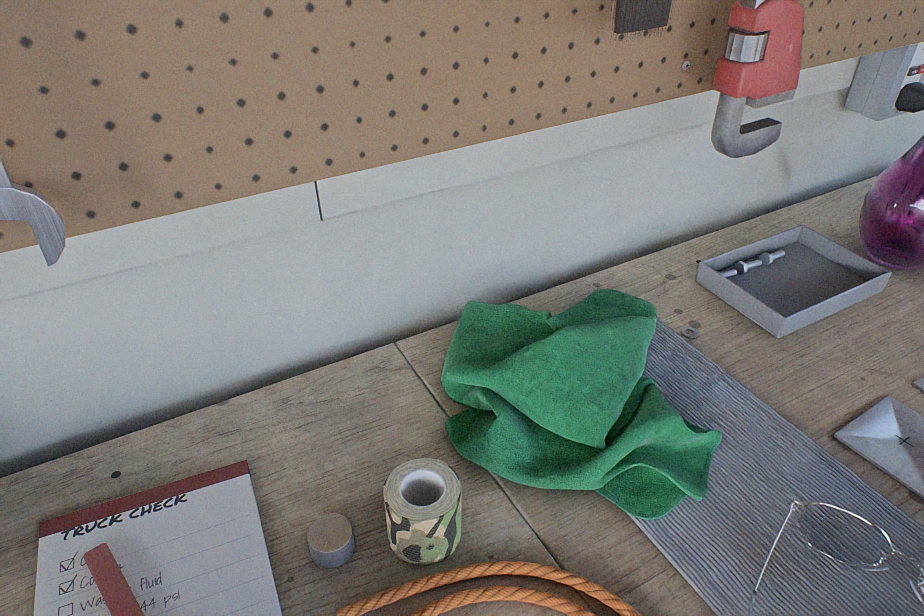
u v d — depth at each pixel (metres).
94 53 0.364
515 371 0.530
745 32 0.533
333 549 0.436
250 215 0.522
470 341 0.607
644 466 0.505
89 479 0.501
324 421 0.549
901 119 0.938
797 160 0.863
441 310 0.684
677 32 0.564
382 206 0.590
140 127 0.396
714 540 0.460
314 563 0.448
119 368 0.542
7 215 0.339
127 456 0.518
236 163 0.436
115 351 0.533
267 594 0.424
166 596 0.423
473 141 0.521
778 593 0.430
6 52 0.345
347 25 0.424
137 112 0.391
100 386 0.541
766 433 0.537
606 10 0.516
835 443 0.535
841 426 0.550
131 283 0.513
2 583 0.435
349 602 0.427
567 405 0.518
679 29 0.563
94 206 0.407
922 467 0.513
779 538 0.461
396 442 0.532
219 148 0.426
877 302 0.685
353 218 0.582
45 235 0.352
